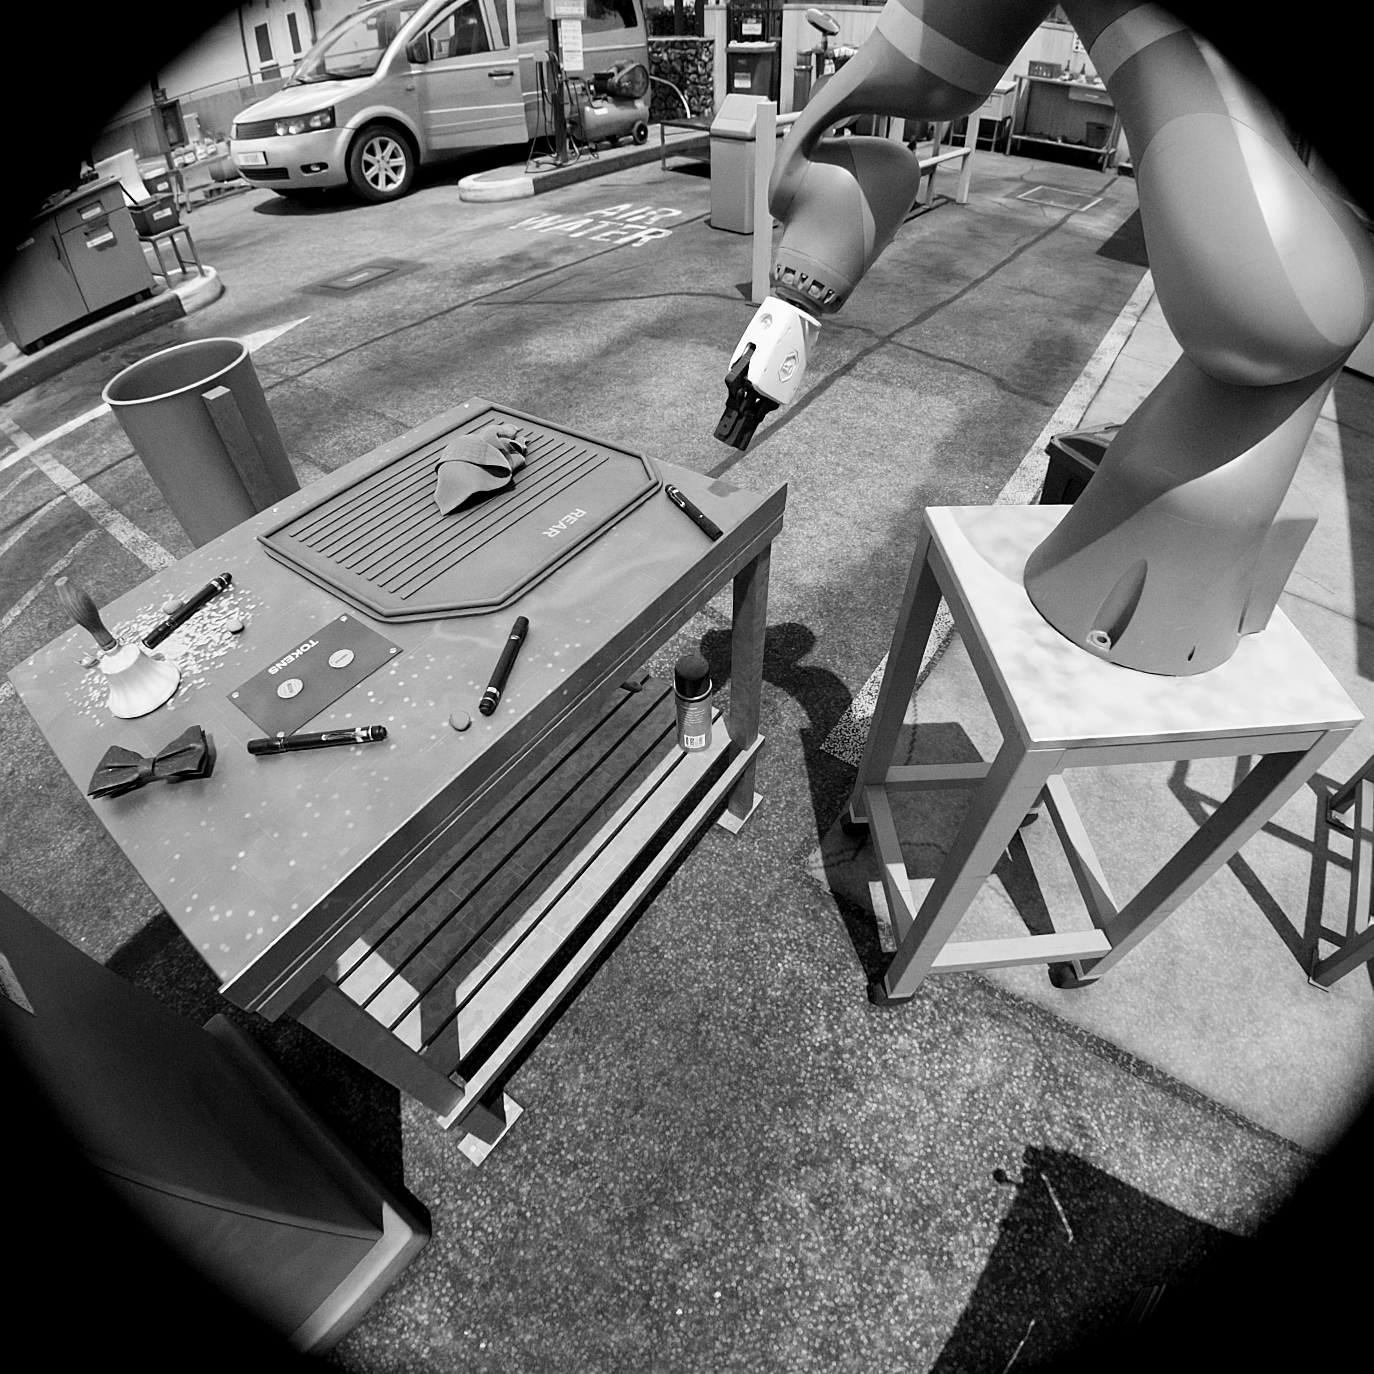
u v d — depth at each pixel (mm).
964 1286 892
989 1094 1084
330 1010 588
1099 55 484
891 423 2672
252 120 5400
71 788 1521
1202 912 1281
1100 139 6902
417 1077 763
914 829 1438
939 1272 909
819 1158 1030
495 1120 1010
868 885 1354
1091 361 3125
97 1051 597
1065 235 4815
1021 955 1044
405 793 624
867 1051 1142
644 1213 980
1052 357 3146
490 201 5679
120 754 628
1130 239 4836
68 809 1484
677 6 8410
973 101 615
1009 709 675
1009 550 821
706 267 4115
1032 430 2634
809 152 711
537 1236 956
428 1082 789
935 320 3461
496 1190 1000
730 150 4324
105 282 3606
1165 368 3094
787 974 1239
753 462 2480
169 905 543
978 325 3420
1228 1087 1052
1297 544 647
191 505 1576
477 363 3162
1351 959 1075
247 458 1519
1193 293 464
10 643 1899
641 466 1004
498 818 1178
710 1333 866
